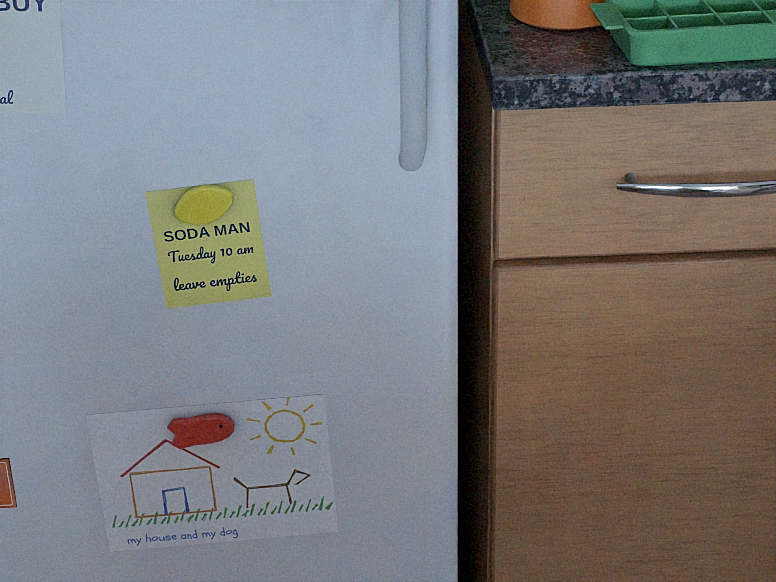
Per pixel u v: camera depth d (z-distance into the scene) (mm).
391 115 1420
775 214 1553
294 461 1569
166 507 1585
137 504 1582
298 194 1448
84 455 1556
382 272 1486
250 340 1510
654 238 1557
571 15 1520
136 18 1371
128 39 1378
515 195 1531
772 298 1592
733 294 1588
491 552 1711
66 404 1530
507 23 1553
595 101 1450
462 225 1870
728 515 1703
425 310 1505
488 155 1555
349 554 1621
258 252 1470
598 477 1674
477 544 1840
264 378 1529
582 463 1666
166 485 1574
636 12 1517
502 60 1471
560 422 1643
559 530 1701
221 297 1488
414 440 1567
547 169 1521
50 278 1472
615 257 1577
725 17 1481
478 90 1626
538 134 1505
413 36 1331
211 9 1370
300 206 1453
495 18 1566
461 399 1980
